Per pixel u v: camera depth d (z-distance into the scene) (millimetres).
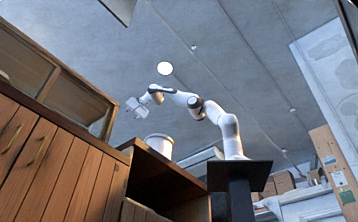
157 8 3439
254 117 4959
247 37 3718
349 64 2927
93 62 4109
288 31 3632
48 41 3851
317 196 4840
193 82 4360
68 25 3653
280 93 4491
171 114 4958
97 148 1154
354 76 2802
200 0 3347
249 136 5392
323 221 4601
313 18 3485
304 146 5597
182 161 6024
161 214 1946
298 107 4728
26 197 833
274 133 5298
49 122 1017
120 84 4434
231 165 1296
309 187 4846
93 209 1004
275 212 3527
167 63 4038
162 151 1610
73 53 3994
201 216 1700
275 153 5818
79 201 972
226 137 1609
